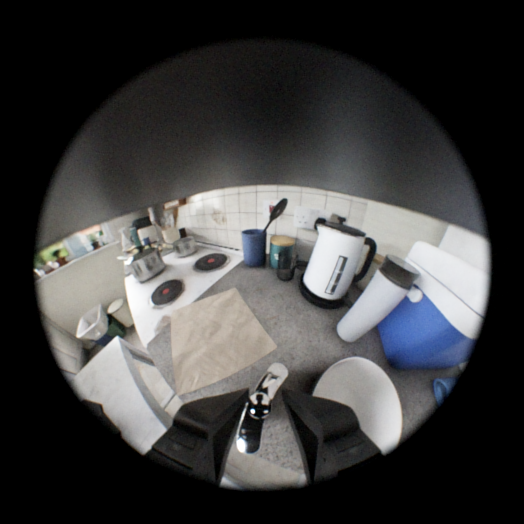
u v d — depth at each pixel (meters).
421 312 0.068
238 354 0.165
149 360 0.245
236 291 0.324
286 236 0.441
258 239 0.392
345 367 0.105
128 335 0.596
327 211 0.325
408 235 0.207
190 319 0.221
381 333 0.150
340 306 0.256
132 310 0.206
